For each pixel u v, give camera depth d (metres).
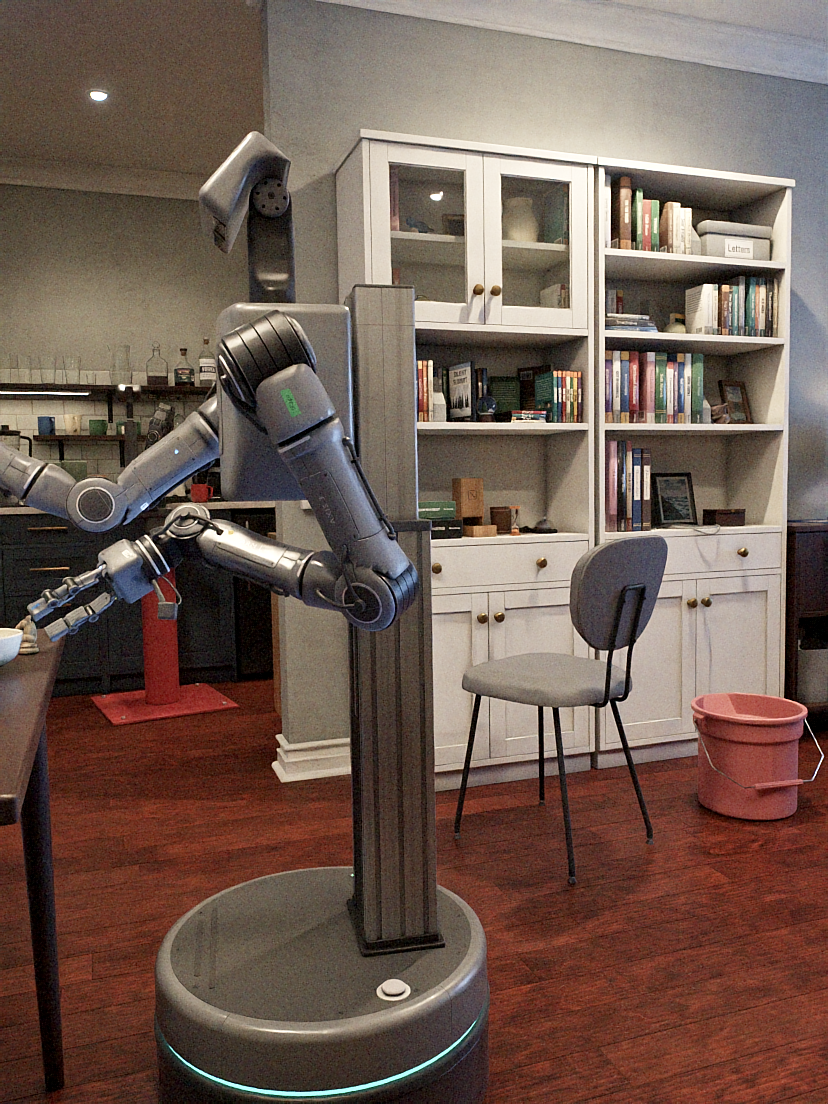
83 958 1.847
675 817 2.558
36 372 4.552
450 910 1.483
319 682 2.976
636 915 1.986
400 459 1.322
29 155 4.359
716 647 3.111
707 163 3.337
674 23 3.167
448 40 2.973
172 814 2.653
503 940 1.888
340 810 2.660
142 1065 1.501
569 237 2.817
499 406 3.032
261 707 3.920
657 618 3.022
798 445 3.566
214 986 1.267
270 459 1.212
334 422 1.116
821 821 2.508
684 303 3.313
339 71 2.860
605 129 3.187
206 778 2.975
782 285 3.107
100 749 3.330
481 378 2.913
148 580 1.274
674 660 3.057
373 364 1.303
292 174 2.833
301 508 2.896
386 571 1.141
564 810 2.177
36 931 1.408
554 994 1.686
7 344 4.507
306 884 1.589
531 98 3.085
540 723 2.608
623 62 3.193
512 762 2.890
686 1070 1.463
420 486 3.017
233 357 1.065
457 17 2.967
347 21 2.858
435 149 2.644
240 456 1.206
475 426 2.745
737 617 3.132
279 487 1.235
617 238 2.917
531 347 3.081
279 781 2.932
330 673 2.986
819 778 2.866
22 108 3.822
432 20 2.950
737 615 3.132
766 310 3.105
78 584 1.222
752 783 2.503
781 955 1.809
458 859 2.299
